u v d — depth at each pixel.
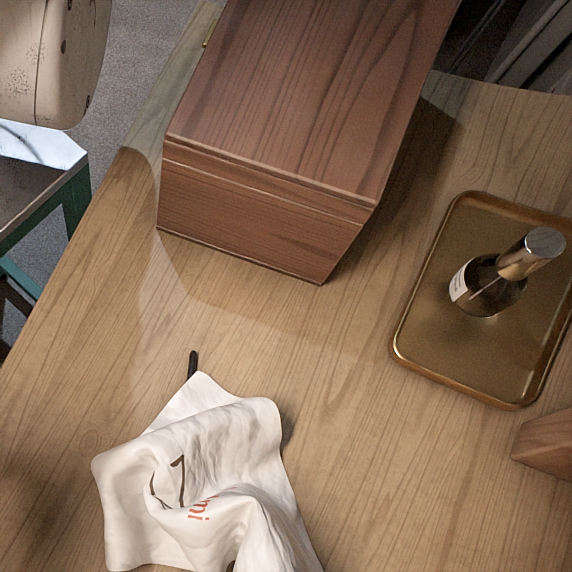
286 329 0.537
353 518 0.489
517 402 0.504
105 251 0.569
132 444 0.449
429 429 0.506
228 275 0.555
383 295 0.542
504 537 0.480
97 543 0.494
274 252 0.526
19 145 0.651
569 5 1.082
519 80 1.186
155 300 0.552
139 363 0.536
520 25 1.197
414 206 0.564
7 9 0.368
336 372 0.524
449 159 0.576
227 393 0.520
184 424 0.453
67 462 0.514
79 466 0.512
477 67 1.503
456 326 0.526
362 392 0.518
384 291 0.543
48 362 0.540
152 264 0.562
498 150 0.575
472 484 0.492
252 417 0.467
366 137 0.437
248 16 0.472
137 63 1.565
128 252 0.567
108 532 0.450
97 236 0.573
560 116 0.580
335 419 0.513
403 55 0.454
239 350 0.534
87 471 0.511
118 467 0.451
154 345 0.540
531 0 1.234
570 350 0.519
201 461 0.462
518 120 0.583
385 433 0.507
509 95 0.590
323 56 0.458
